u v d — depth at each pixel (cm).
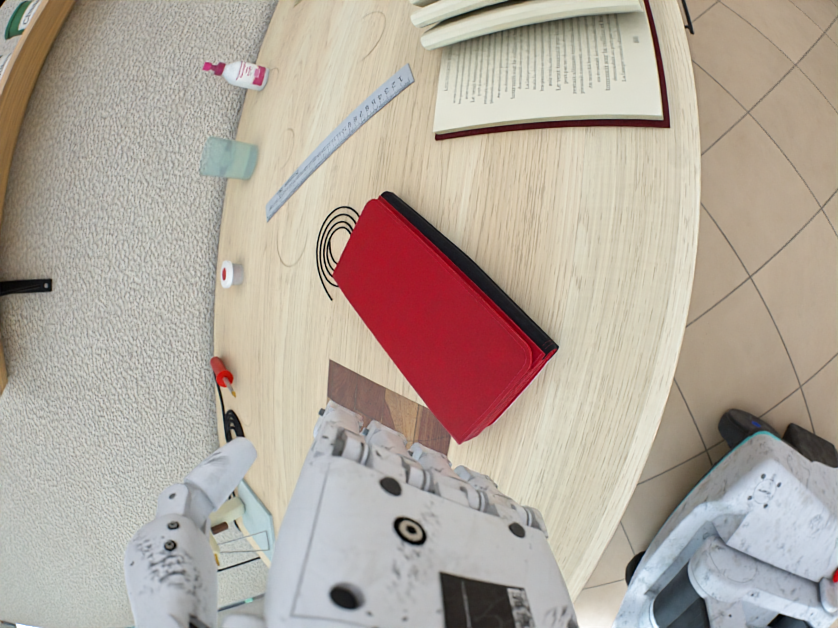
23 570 24.7
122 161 46.4
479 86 23.9
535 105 21.2
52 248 39.1
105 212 46.6
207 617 5.1
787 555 26.6
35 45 15.0
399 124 31.0
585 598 87.9
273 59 52.1
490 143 24.9
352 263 31.4
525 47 21.0
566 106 19.7
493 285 24.1
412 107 29.8
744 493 36.3
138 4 33.5
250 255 53.3
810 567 21.2
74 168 38.8
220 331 64.9
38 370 39.3
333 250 37.9
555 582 7.4
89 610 39.6
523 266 23.9
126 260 52.2
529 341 21.9
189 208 59.7
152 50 41.8
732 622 23.4
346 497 7.2
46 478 39.2
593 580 87.0
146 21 37.3
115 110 41.4
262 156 51.3
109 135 42.4
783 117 46.8
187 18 43.8
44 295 39.3
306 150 41.9
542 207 22.7
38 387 39.3
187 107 52.7
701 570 34.9
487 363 22.9
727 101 58.1
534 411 23.6
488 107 23.6
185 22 44.0
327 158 38.7
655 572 49.1
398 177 31.2
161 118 49.5
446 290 24.8
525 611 6.0
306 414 43.1
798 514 27.5
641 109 16.5
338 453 9.5
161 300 59.4
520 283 24.1
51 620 25.1
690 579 36.2
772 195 54.8
